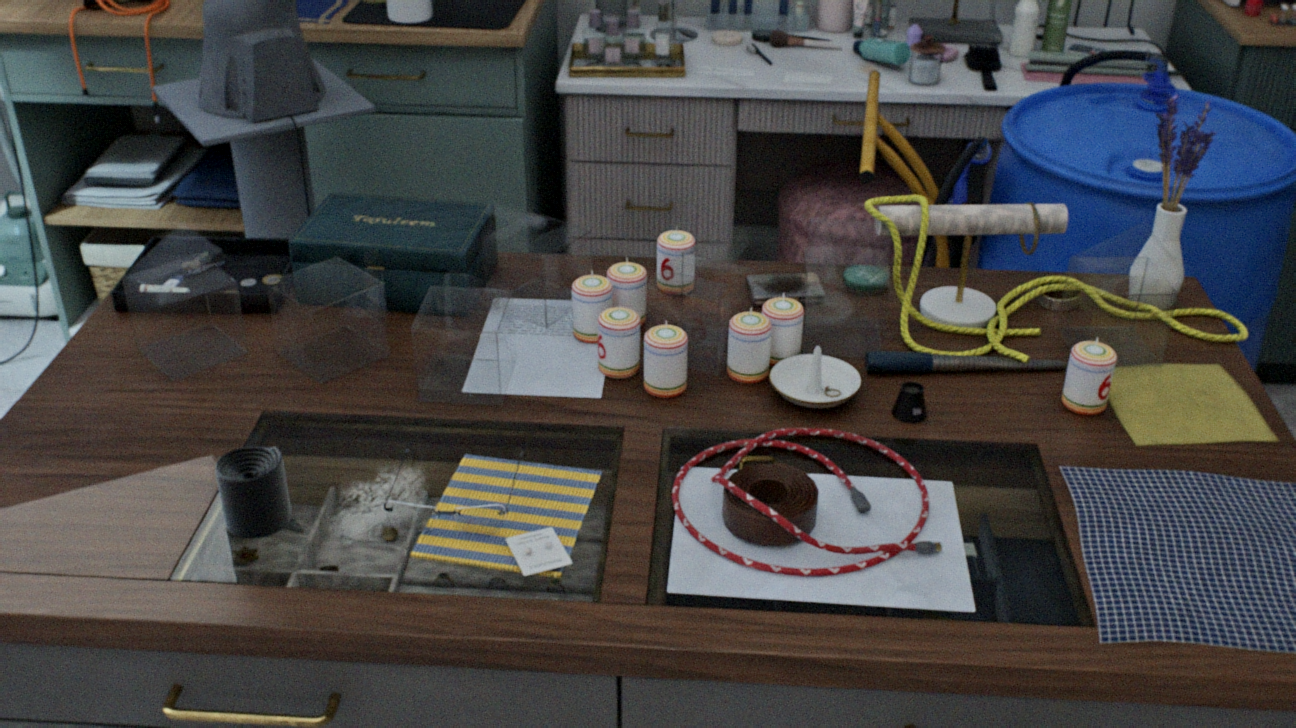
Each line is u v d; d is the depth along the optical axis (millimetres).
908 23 3350
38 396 1606
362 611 1285
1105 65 3025
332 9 2943
